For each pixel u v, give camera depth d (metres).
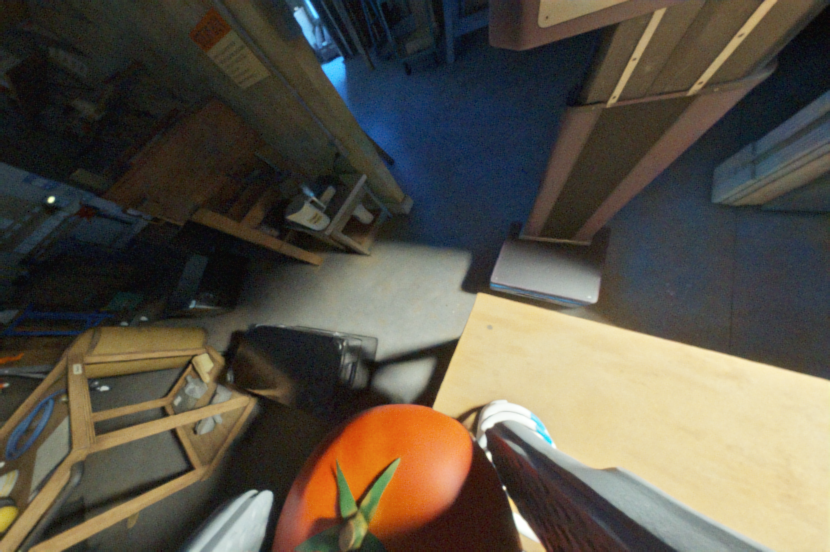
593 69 0.342
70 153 3.037
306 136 1.128
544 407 0.246
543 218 0.774
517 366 0.273
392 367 1.166
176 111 1.003
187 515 1.248
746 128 1.014
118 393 2.126
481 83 2.064
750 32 0.262
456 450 0.053
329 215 1.200
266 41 0.697
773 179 0.765
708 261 0.857
